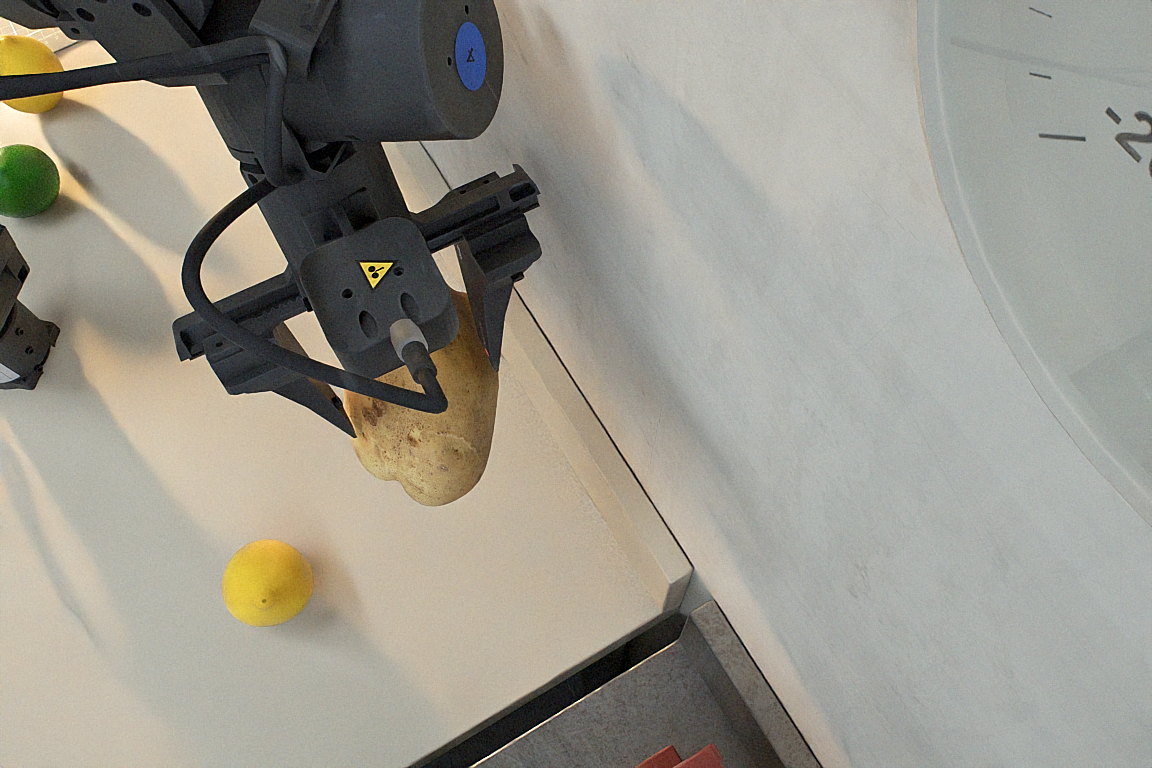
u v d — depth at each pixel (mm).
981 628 309
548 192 510
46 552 733
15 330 743
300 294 457
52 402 779
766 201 298
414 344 357
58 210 847
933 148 162
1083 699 274
